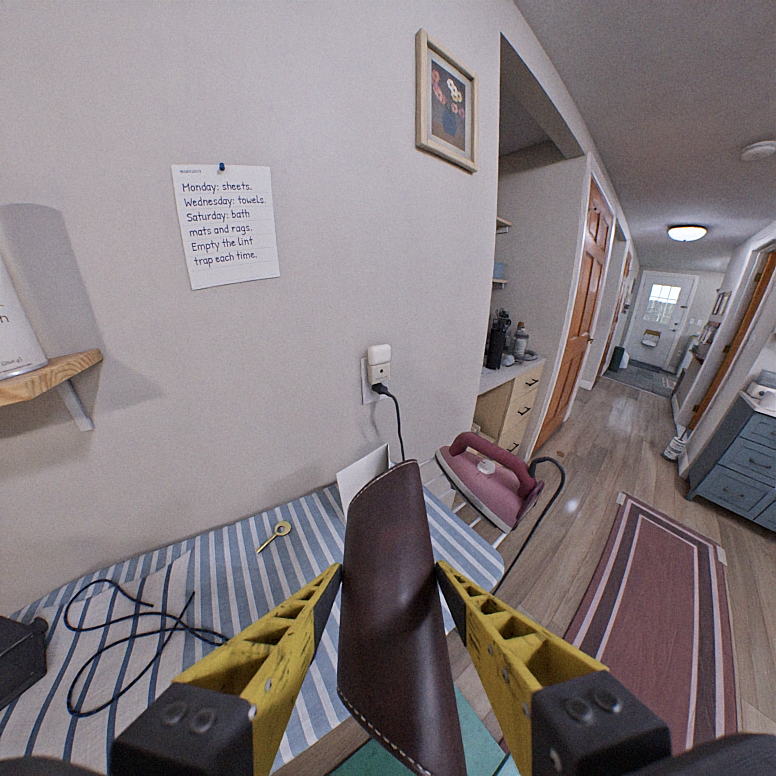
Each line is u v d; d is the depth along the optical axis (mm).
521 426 1486
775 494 679
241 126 227
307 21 196
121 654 170
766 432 717
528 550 1047
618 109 585
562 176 932
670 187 982
